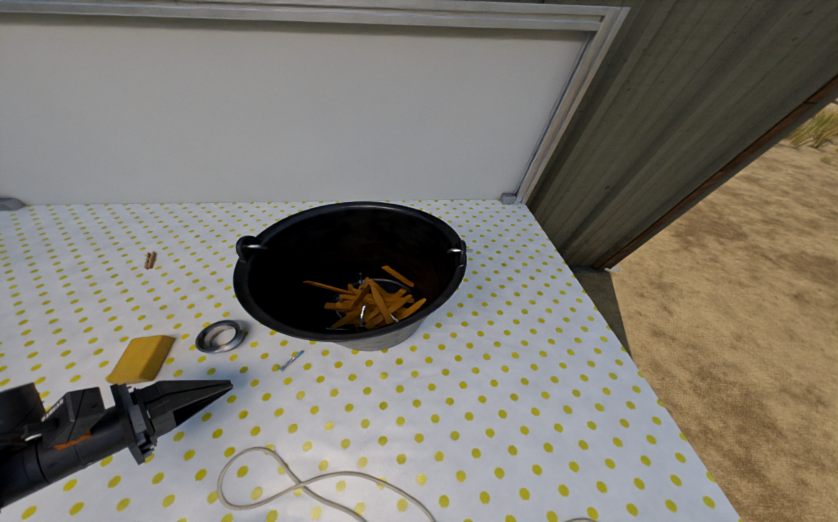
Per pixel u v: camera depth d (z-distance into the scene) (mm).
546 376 481
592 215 1193
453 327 551
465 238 768
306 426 414
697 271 1654
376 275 626
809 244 1889
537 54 564
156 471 370
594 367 496
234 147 706
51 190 791
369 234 523
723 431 1012
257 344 511
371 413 430
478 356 506
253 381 461
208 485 360
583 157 925
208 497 352
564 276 667
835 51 692
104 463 374
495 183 871
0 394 254
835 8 612
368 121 667
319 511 345
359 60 554
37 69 535
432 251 471
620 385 473
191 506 345
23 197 807
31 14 467
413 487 365
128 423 291
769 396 1112
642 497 363
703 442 984
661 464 391
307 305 490
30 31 486
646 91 739
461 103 643
